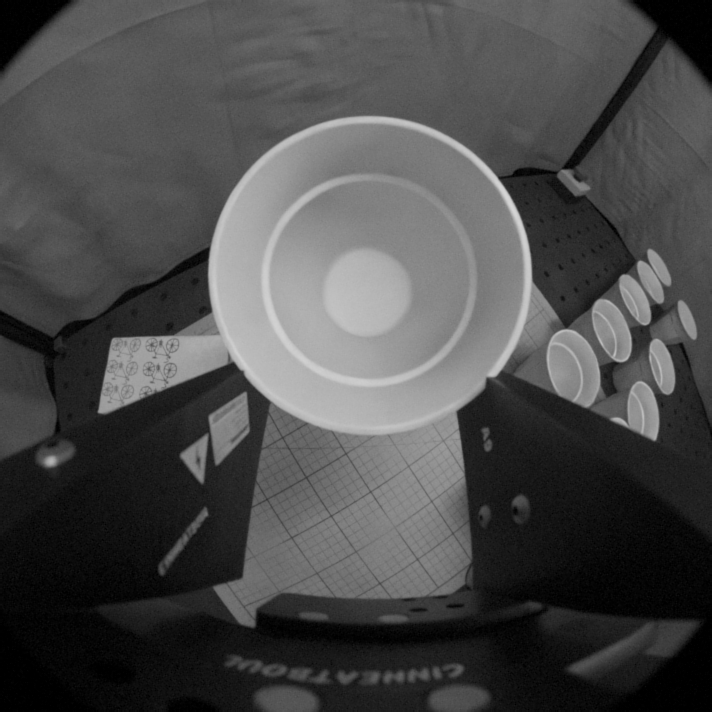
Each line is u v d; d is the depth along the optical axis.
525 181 0.484
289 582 0.235
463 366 0.078
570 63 0.215
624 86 0.243
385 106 0.266
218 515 0.052
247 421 0.073
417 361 0.099
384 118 0.060
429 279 0.126
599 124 0.354
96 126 0.133
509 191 0.460
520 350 0.342
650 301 0.313
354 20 0.146
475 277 0.087
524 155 0.452
